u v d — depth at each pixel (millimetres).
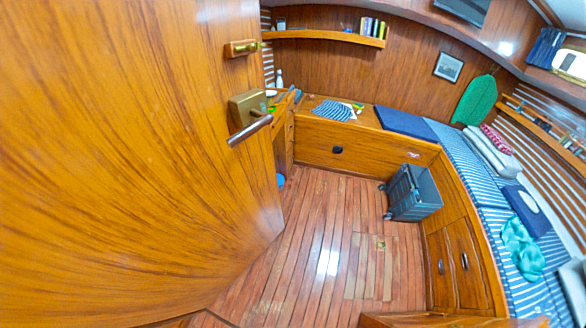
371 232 896
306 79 1359
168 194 188
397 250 754
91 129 68
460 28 352
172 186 191
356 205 1081
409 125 923
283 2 799
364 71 1109
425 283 510
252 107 233
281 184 1155
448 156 705
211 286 449
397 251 748
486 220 298
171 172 183
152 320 182
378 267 696
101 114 74
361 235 891
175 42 111
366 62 1044
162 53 106
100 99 68
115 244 109
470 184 476
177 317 299
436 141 795
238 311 531
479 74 551
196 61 146
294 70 1325
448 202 608
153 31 84
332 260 783
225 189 310
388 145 959
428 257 607
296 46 1143
